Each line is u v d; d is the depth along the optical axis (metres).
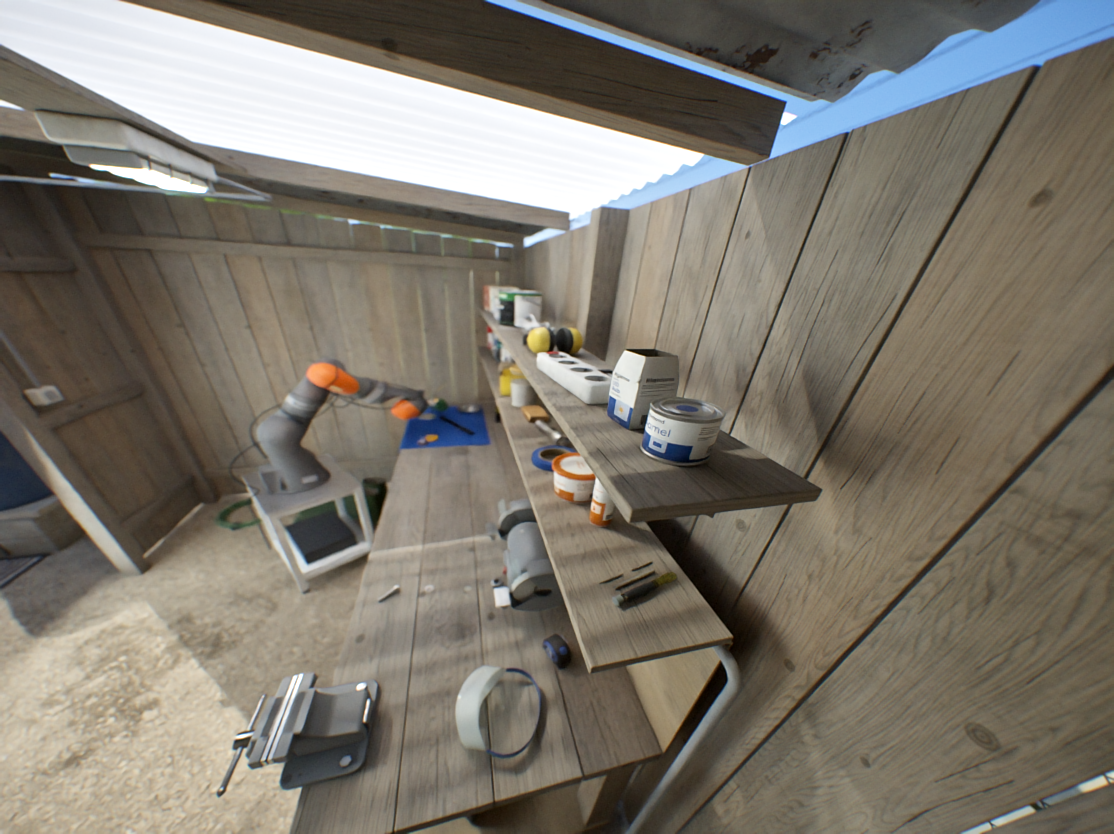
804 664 0.477
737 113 0.444
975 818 0.320
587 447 0.413
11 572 1.862
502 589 0.944
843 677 0.427
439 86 0.550
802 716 0.485
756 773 0.573
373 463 2.641
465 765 0.667
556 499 0.771
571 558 0.610
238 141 0.951
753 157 0.485
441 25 0.350
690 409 0.383
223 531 2.231
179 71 0.591
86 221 1.674
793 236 0.454
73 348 1.695
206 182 0.902
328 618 1.719
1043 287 0.264
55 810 1.082
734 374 0.566
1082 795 0.262
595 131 0.629
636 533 0.680
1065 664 0.265
